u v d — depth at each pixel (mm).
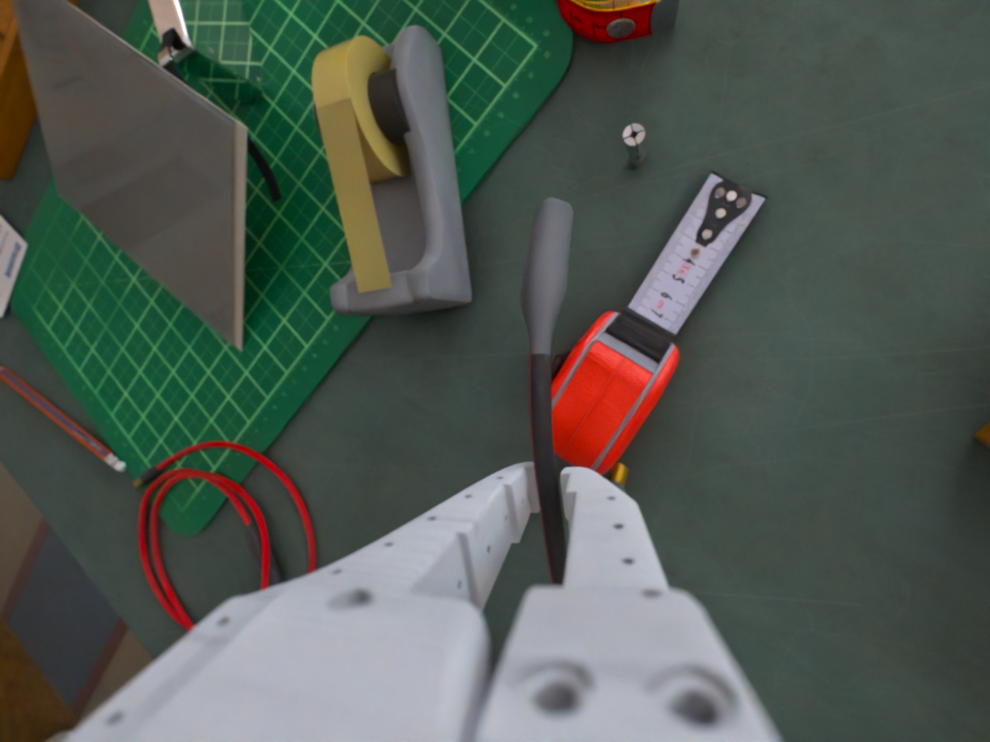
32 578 1704
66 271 392
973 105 202
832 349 223
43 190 401
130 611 397
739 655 245
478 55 267
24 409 428
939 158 206
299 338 319
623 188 249
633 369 191
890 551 221
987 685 212
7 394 434
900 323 214
